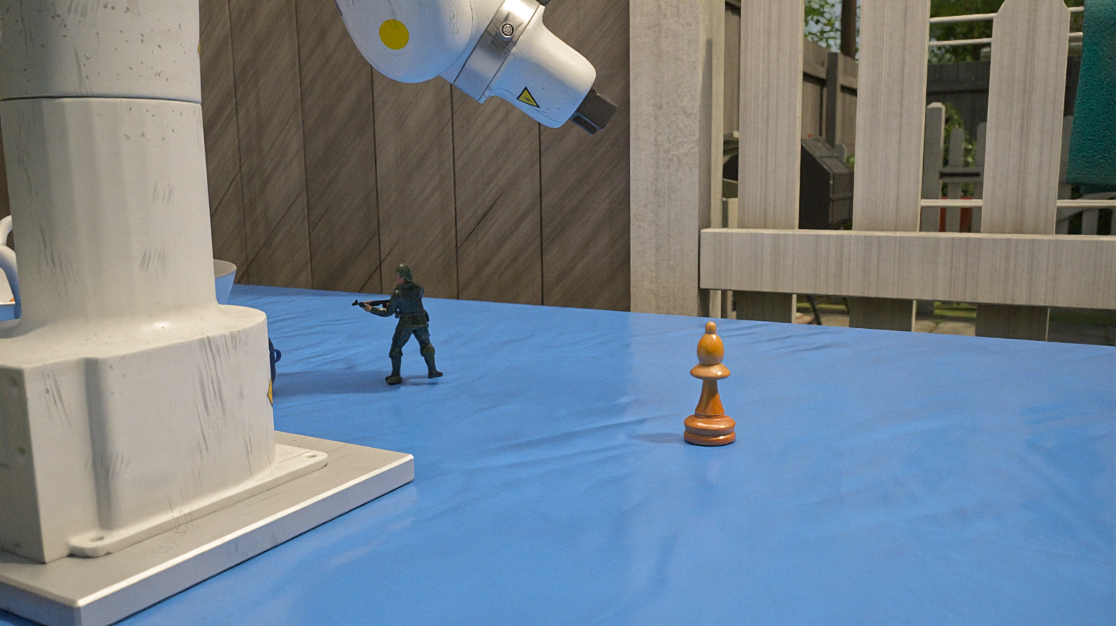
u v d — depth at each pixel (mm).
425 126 1262
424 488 460
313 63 1339
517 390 658
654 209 1095
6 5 368
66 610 315
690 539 393
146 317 390
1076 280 897
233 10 1397
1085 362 721
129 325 386
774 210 1063
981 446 514
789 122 1040
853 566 364
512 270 1231
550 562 372
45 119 369
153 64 382
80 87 368
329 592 349
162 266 393
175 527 377
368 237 1338
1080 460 488
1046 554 373
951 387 648
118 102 374
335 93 1328
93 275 380
